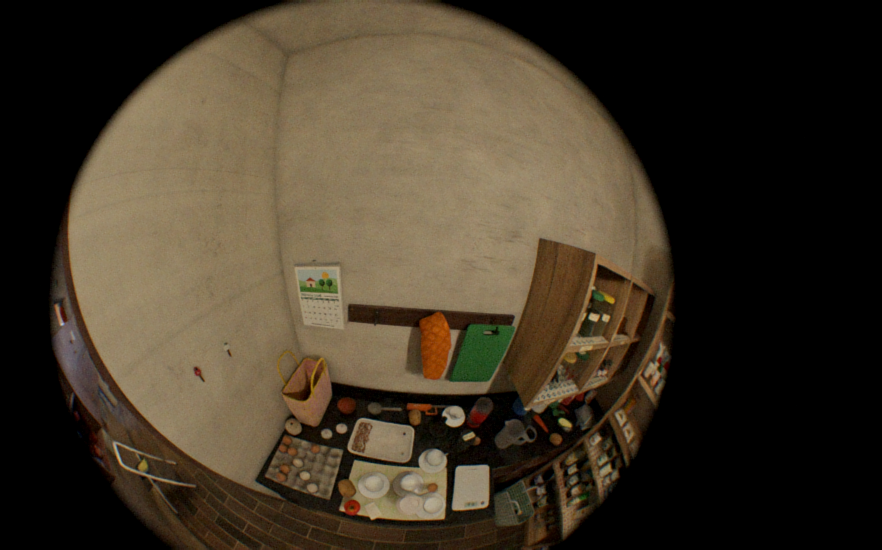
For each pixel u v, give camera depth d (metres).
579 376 0.363
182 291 0.301
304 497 0.407
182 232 0.273
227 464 0.339
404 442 0.664
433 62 0.200
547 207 0.374
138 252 0.161
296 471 0.515
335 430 0.743
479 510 0.261
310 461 0.565
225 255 0.433
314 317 0.800
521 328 0.571
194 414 0.292
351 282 0.701
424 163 0.457
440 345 0.580
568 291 0.304
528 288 0.530
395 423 0.773
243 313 0.532
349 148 0.481
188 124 0.137
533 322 0.490
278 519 0.565
